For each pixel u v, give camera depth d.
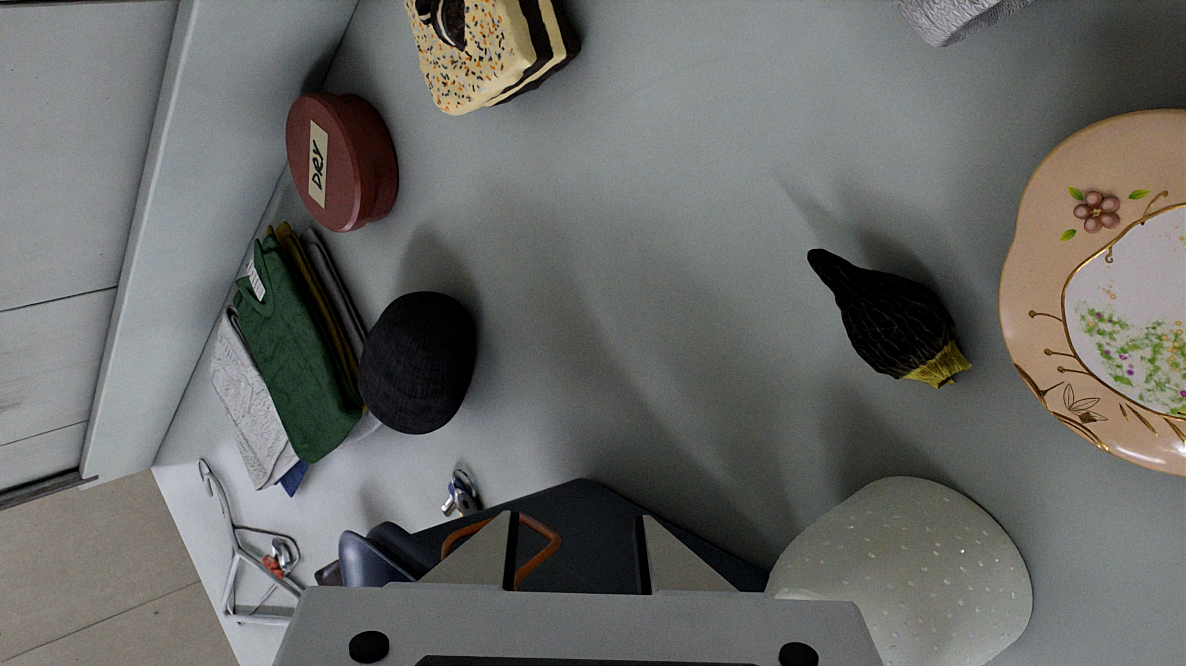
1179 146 0.234
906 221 0.340
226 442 1.092
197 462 1.222
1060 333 0.268
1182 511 0.297
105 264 0.800
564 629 0.155
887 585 0.318
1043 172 0.263
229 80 0.595
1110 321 0.255
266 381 0.790
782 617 0.161
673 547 0.208
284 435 0.853
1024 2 0.280
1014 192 0.307
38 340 0.883
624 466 0.515
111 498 2.490
